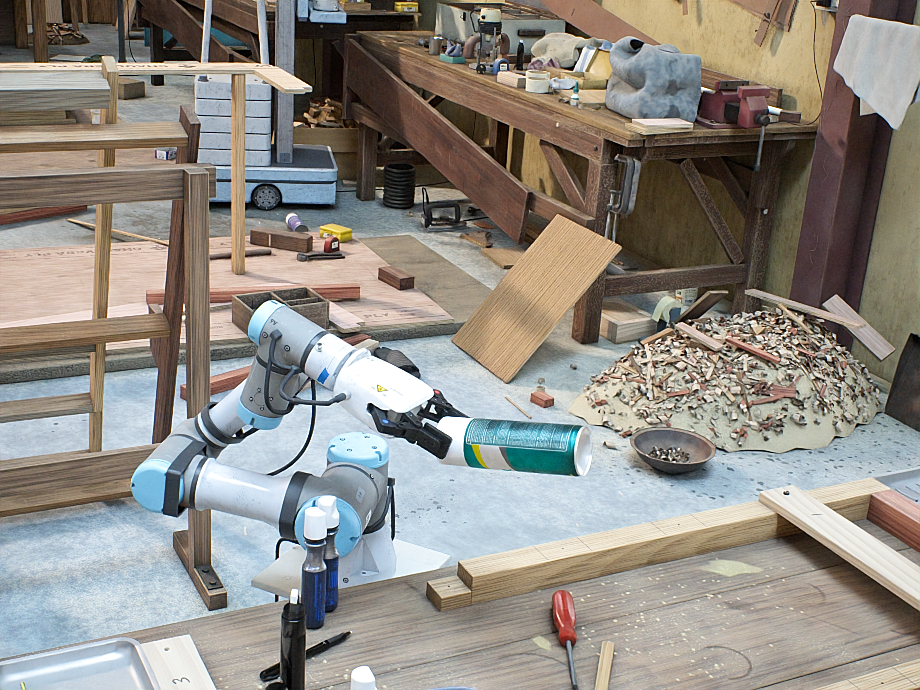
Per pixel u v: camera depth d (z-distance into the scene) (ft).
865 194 15.320
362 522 5.708
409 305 16.256
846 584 6.085
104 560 10.524
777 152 15.897
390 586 5.810
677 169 18.609
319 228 20.041
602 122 15.006
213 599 9.903
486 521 11.547
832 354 14.140
